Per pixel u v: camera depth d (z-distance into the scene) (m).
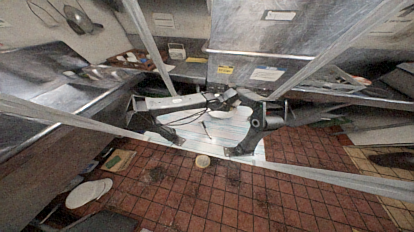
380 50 0.784
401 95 0.729
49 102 0.689
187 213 0.841
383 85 0.820
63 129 0.478
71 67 0.783
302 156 1.165
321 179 0.239
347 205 0.881
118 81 0.736
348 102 0.712
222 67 0.666
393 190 0.154
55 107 0.722
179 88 1.672
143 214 0.834
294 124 1.353
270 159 1.140
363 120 1.146
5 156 0.354
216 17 0.432
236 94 0.319
